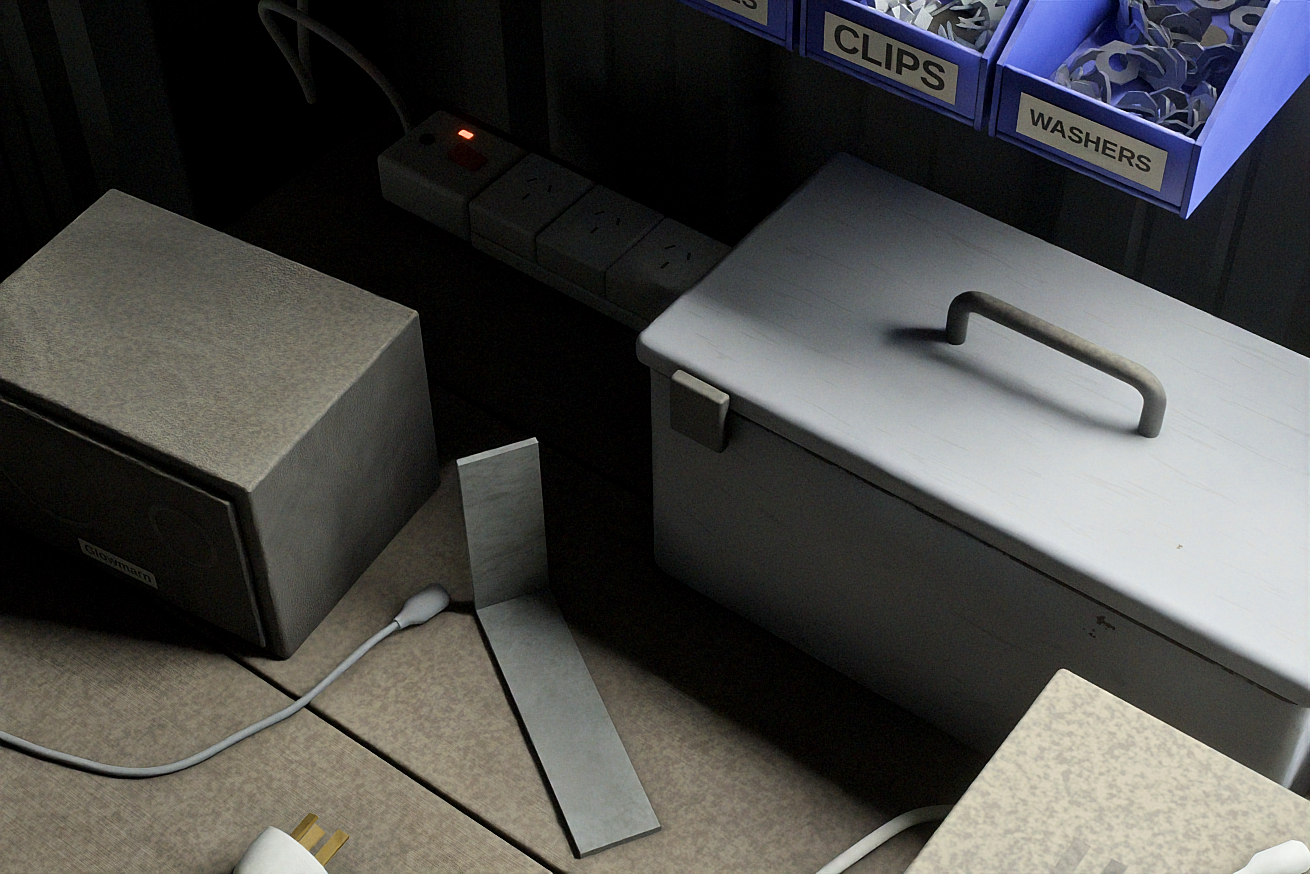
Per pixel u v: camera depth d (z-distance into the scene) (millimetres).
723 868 954
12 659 1042
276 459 959
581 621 1055
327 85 1457
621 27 1327
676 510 1028
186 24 1314
